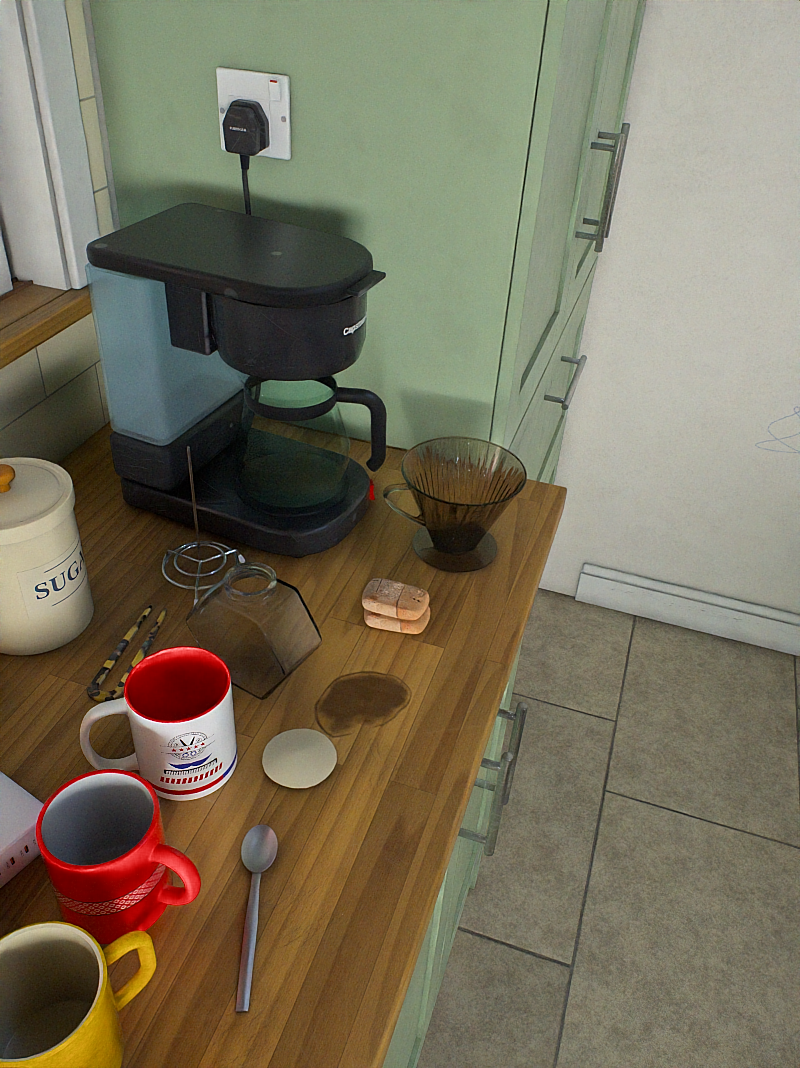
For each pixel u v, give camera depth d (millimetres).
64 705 794
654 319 1875
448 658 868
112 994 530
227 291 811
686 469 2047
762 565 2124
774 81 1570
